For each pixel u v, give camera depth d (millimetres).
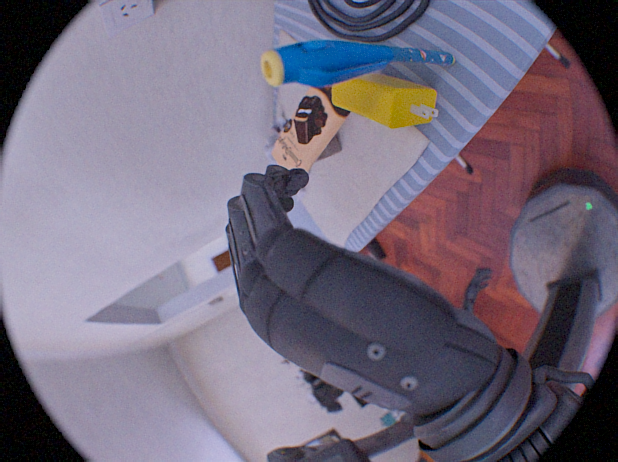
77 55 108
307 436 2327
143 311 1392
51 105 126
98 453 398
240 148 557
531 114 467
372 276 70
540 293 529
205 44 256
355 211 370
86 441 390
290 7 203
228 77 348
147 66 223
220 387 2481
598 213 236
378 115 142
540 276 519
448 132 154
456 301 1401
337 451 304
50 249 305
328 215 485
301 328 79
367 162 277
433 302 65
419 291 67
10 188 120
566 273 398
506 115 578
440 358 58
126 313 1146
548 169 502
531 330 782
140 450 794
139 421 1078
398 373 64
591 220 268
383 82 133
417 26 111
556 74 265
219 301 1851
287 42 262
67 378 636
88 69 143
